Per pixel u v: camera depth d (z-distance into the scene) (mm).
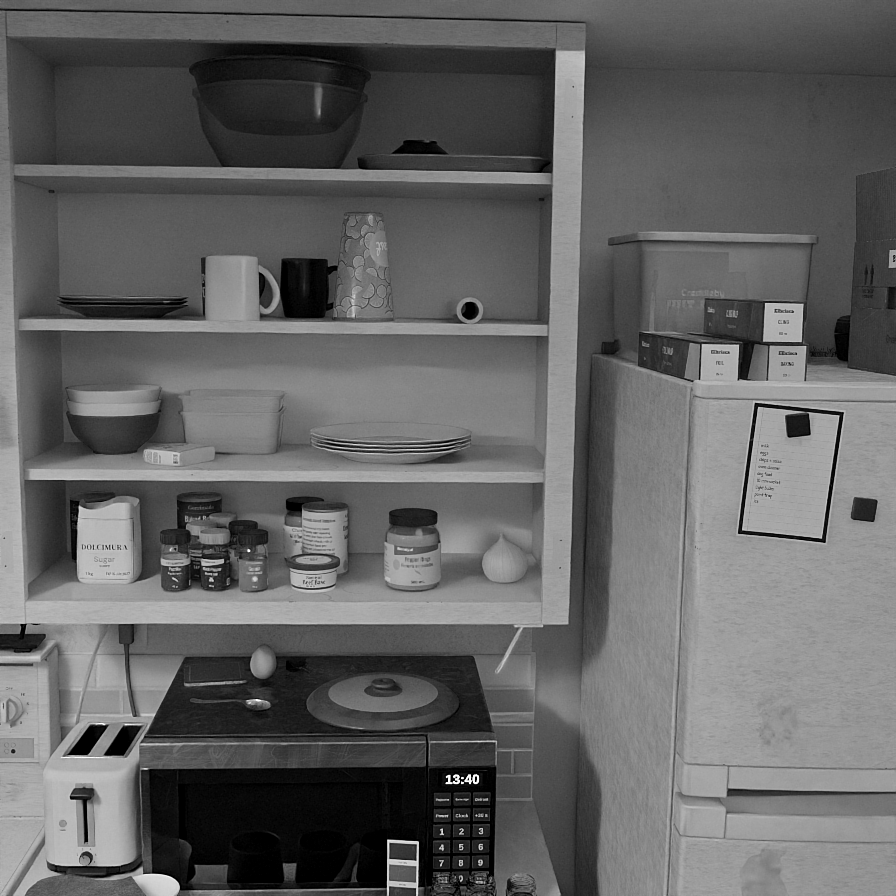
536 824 2020
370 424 1965
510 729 2097
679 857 1383
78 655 2039
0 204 1618
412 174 1663
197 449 1762
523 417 2024
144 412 1829
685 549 1385
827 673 1336
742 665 1340
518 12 1579
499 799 2113
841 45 1746
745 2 1500
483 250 1982
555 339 1684
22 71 1738
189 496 1966
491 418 2022
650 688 1529
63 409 1982
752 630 1333
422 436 1921
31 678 1981
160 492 2010
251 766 1635
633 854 1621
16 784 2006
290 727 1687
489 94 1947
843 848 1365
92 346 1970
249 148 1939
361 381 2001
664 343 1528
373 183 1701
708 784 1362
